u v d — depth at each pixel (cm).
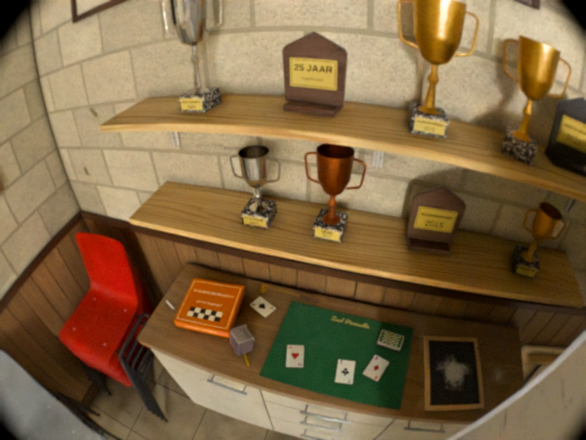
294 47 61.8
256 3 64.9
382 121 65.1
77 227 146.5
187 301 116.9
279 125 62.7
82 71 90.1
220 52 76.5
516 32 49.1
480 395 84.7
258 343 108.3
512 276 73.6
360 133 59.5
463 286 73.0
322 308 119.5
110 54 83.2
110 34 77.8
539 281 71.2
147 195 122.2
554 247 80.8
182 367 117.5
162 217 95.9
